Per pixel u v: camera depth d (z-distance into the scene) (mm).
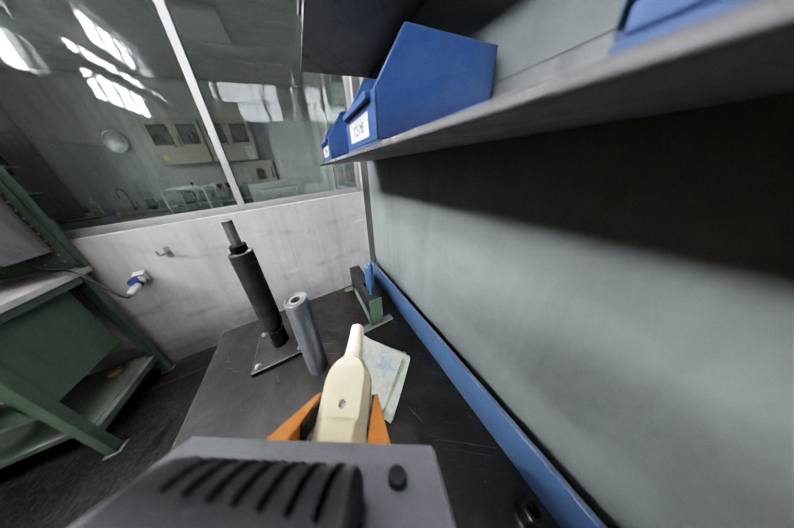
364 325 548
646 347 146
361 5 256
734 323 111
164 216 1199
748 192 99
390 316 564
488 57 180
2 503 869
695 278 120
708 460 131
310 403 117
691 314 124
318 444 64
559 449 232
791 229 92
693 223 116
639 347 150
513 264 233
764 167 95
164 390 1283
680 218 120
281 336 490
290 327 557
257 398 396
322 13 263
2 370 723
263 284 424
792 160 89
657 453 153
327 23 282
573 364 196
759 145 94
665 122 117
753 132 95
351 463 57
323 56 362
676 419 140
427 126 87
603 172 146
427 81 161
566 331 195
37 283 906
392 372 408
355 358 135
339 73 434
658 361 142
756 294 103
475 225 273
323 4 249
